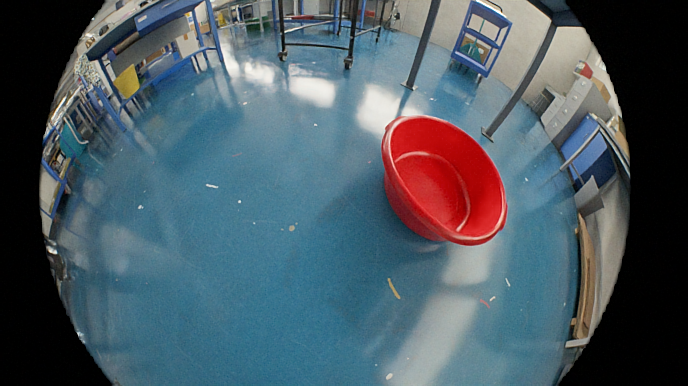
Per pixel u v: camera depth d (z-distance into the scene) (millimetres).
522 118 1082
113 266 220
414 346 254
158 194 398
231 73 873
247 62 979
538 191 524
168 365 134
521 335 194
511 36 1183
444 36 2263
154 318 202
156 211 367
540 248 358
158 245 316
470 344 233
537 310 223
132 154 489
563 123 782
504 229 408
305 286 326
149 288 244
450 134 452
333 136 556
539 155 737
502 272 332
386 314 299
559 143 955
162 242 324
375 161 511
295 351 247
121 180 404
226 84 779
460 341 244
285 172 471
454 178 498
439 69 1195
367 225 406
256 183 447
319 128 573
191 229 360
